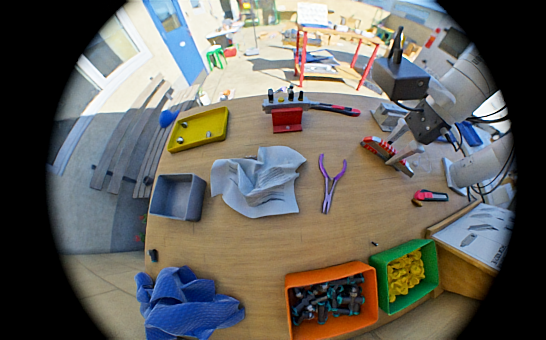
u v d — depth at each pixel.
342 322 0.125
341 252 0.192
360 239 0.198
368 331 0.129
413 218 0.203
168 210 0.220
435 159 0.257
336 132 0.284
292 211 0.203
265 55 2.395
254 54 2.401
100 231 0.432
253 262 0.190
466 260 0.085
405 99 0.098
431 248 0.141
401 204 0.216
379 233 0.199
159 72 0.874
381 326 0.129
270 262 0.190
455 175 0.209
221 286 0.173
